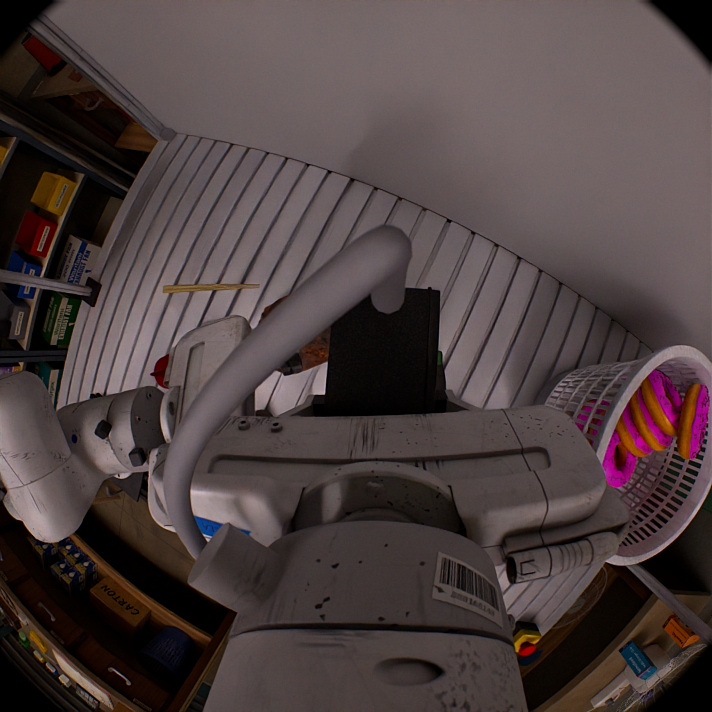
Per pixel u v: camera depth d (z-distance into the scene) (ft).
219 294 1.905
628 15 0.215
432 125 1.021
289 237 1.859
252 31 0.746
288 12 0.627
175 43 0.841
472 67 0.648
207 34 0.778
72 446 0.667
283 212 1.859
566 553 0.251
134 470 0.732
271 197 1.866
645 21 0.198
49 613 1.944
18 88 1.460
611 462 1.170
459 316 1.772
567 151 0.767
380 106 1.032
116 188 3.447
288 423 0.511
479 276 1.756
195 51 0.901
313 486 0.335
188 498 0.194
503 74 0.617
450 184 1.391
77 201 3.553
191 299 1.925
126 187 4.120
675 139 0.417
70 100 2.350
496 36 0.495
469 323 1.767
